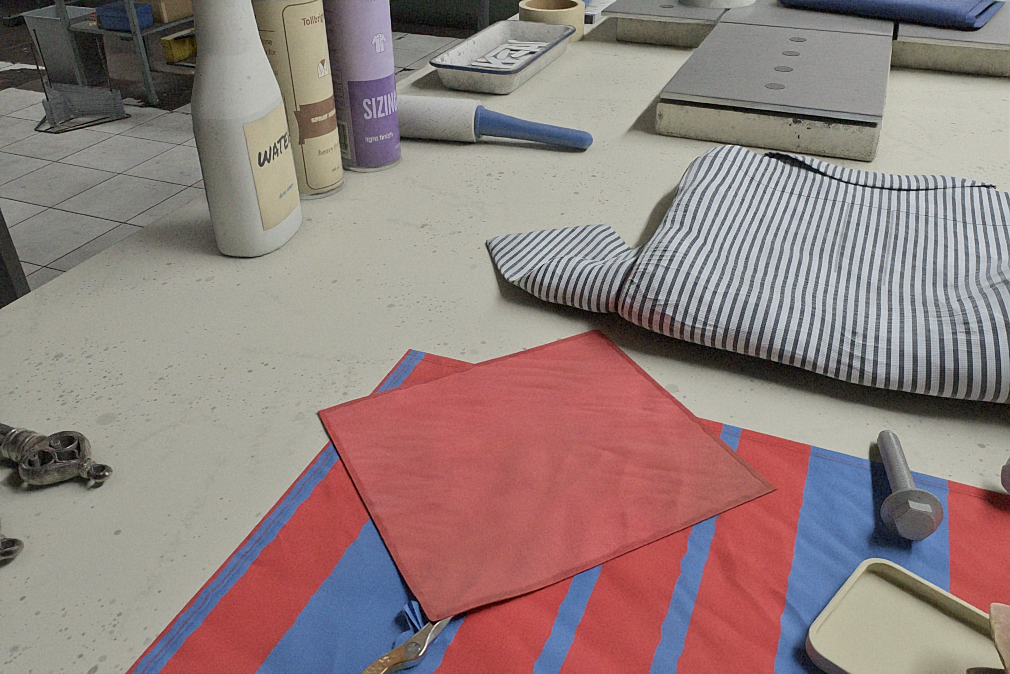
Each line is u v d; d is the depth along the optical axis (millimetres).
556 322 607
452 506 450
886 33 1099
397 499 454
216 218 678
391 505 451
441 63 1050
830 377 548
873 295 589
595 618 390
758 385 542
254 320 612
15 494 463
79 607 398
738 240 644
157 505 455
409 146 906
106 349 582
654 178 827
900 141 908
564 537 431
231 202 665
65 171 3210
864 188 777
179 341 590
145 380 551
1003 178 821
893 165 851
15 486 468
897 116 976
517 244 699
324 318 614
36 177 3163
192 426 511
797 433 501
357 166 843
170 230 738
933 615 388
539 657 373
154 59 4533
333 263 684
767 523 439
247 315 618
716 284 564
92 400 533
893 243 667
